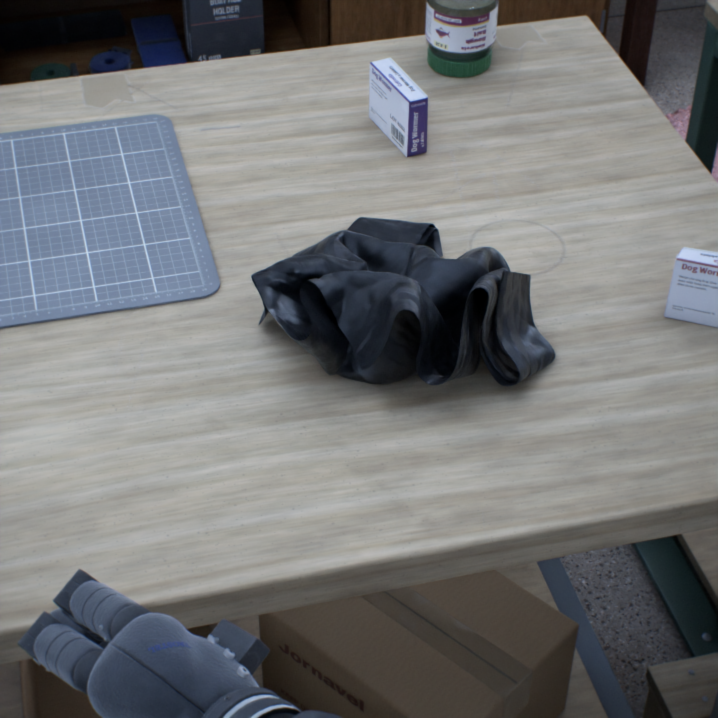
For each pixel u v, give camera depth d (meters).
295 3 3.120
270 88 1.495
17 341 1.193
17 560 1.016
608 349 1.188
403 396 1.145
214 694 0.737
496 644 1.583
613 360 1.178
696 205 1.341
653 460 1.092
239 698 0.729
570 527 1.045
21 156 1.393
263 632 1.646
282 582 1.006
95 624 0.789
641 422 1.123
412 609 1.618
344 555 1.021
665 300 1.236
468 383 1.156
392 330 1.125
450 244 1.295
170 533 1.035
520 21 2.996
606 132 1.434
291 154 1.403
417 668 1.559
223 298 1.236
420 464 1.088
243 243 1.295
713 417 1.128
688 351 1.187
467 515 1.050
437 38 1.487
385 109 1.411
